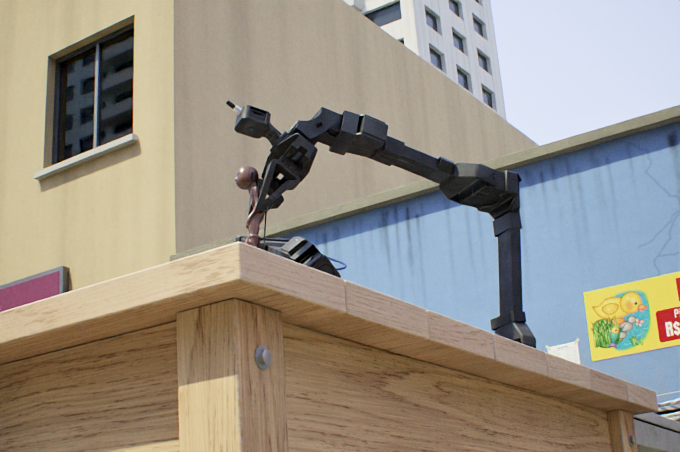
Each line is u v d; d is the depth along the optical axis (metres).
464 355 0.877
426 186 7.765
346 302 0.729
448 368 0.919
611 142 7.118
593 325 6.882
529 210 7.345
